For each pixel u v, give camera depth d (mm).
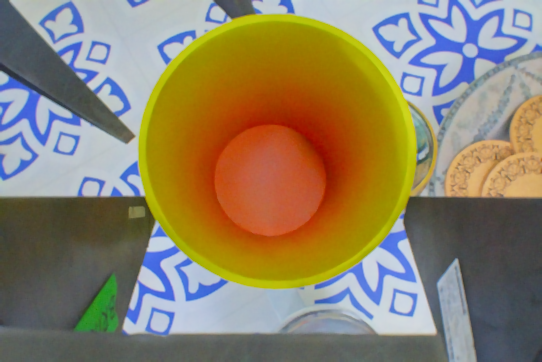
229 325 477
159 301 484
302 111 227
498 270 86
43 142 524
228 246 181
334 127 213
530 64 491
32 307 76
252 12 186
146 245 144
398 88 142
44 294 81
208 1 554
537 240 72
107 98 533
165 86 143
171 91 149
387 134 158
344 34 143
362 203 178
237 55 163
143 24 551
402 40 536
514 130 473
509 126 498
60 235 87
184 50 142
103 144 521
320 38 149
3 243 68
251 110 232
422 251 132
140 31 549
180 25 549
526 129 473
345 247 155
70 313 91
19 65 152
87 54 545
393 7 545
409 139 141
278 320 477
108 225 112
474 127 482
